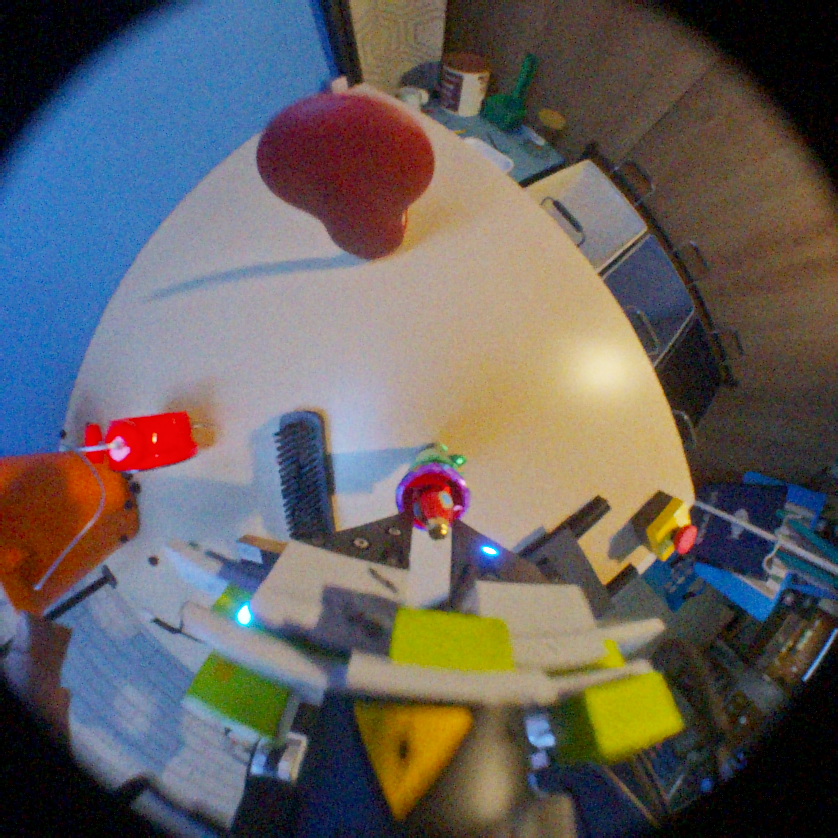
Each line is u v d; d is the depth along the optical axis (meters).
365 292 0.255
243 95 0.148
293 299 0.256
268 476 0.278
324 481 0.258
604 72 0.160
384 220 0.165
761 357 0.298
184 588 0.307
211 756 0.314
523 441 0.269
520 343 0.258
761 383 0.325
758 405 0.357
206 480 0.281
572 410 0.264
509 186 0.236
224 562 0.074
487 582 0.075
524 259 0.248
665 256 0.404
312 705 0.292
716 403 0.532
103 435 0.280
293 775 0.144
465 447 0.270
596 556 0.285
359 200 0.139
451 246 0.248
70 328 0.203
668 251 0.389
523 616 0.062
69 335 0.208
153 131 0.108
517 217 0.241
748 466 0.455
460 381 0.263
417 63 0.335
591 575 0.260
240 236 0.247
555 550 0.255
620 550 0.284
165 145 0.139
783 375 0.242
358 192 0.130
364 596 0.064
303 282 0.254
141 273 0.250
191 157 0.186
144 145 0.115
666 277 0.445
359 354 0.262
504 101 0.388
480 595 0.070
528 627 0.058
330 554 0.076
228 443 0.274
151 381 0.268
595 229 0.551
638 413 0.263
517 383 0.263
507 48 0.232
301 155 0.091
